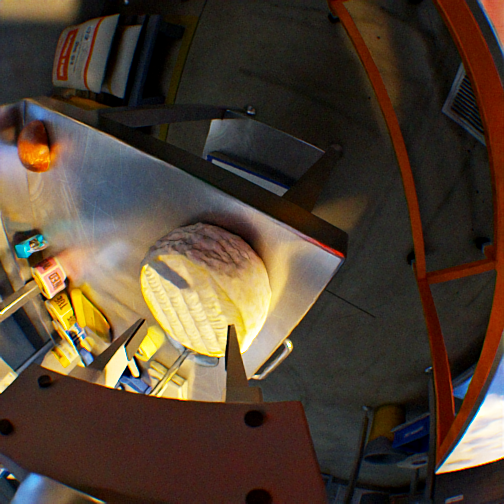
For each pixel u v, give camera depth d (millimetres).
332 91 776
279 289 181
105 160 199
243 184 183
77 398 57
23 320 1304
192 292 162
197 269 148
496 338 128
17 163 271
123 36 666
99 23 551
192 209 181
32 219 352
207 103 987
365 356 1254
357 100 755
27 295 366
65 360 462
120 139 184
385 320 1101
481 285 799
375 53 639
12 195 286
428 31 500
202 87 959
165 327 203
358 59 677
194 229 173
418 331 1043
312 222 172
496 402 122
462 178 691
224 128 758
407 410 1329
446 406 326
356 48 521
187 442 51
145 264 170
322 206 998
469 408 165
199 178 169
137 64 807
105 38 596
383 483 2340
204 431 55
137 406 61
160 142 202
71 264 340
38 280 360
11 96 666
